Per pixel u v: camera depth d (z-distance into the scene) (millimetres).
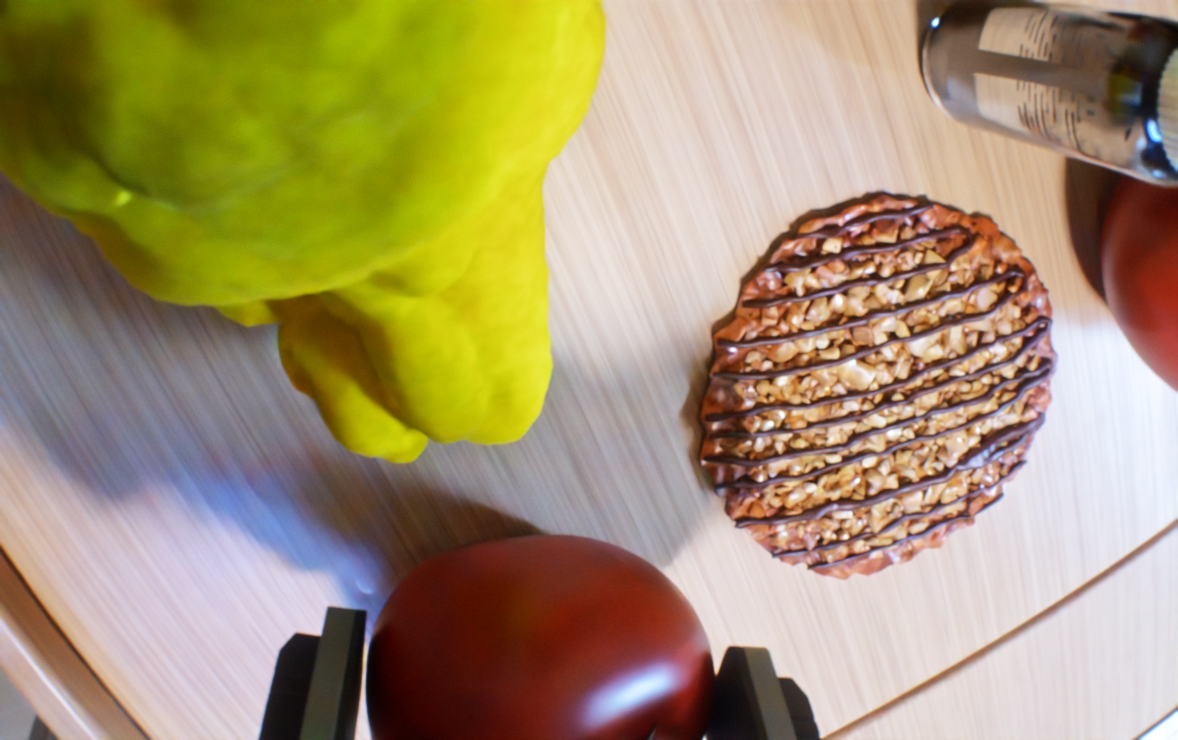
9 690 1039
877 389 195
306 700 144
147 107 75
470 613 150
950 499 212
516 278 127
